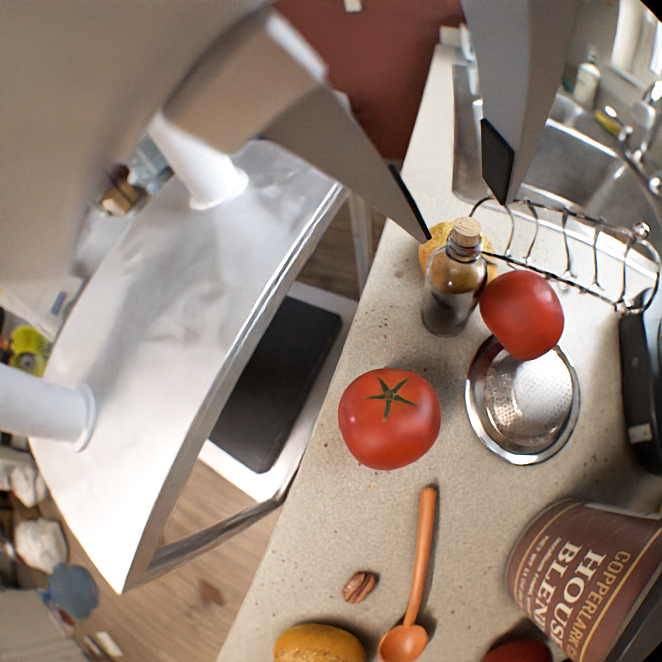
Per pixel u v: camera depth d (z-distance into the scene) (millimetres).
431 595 120
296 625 125
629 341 131
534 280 121
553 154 351
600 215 355
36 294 1070
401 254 233
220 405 329
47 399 242
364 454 130
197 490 1035
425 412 129
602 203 339
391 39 771
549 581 66
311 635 107
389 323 209
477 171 259
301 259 387
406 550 141
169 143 300
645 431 93
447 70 453
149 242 441
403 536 146
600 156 274
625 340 137
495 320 137
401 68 918
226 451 843
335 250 1396
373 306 218
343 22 740
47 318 1198
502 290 133
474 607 106
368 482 167
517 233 218
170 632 689
